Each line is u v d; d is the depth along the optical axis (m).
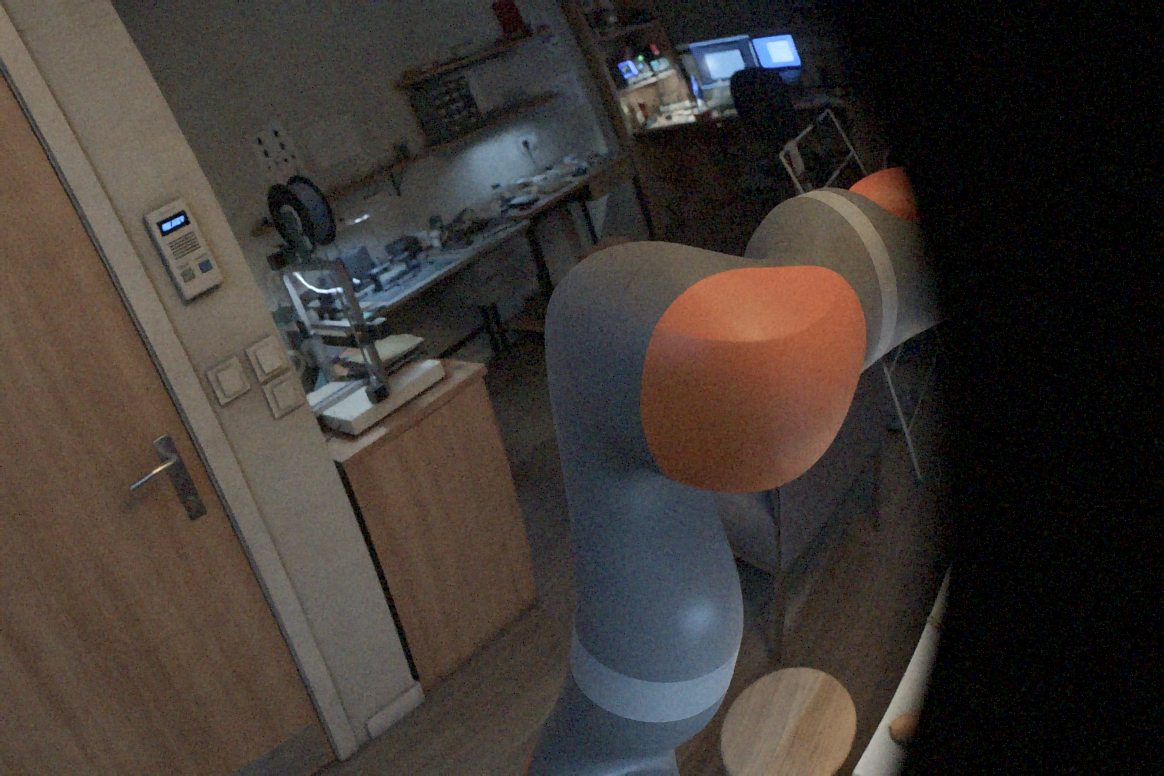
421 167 3.567
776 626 1.280
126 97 1.572
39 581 1.721
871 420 1.189
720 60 3.234
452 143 3.336
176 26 3.163
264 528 1.808
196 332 1.701
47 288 1.613
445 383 1.945
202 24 3.187
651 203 3.900
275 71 3.305
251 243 3.425
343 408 2.005
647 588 0.383
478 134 3.394
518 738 1.717
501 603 2.090
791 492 1.166
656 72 3.778
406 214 3.589
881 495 1.382
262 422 1.775
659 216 3.923
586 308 0.379
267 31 3.260
